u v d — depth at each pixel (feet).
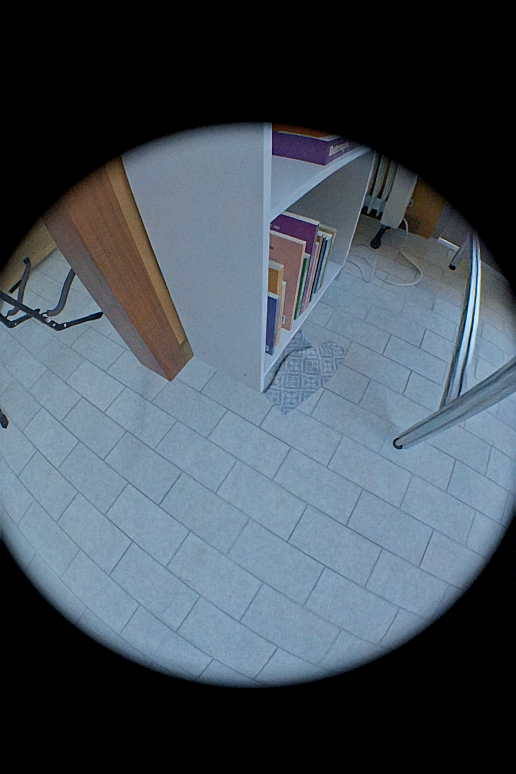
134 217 1.236
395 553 1.709
